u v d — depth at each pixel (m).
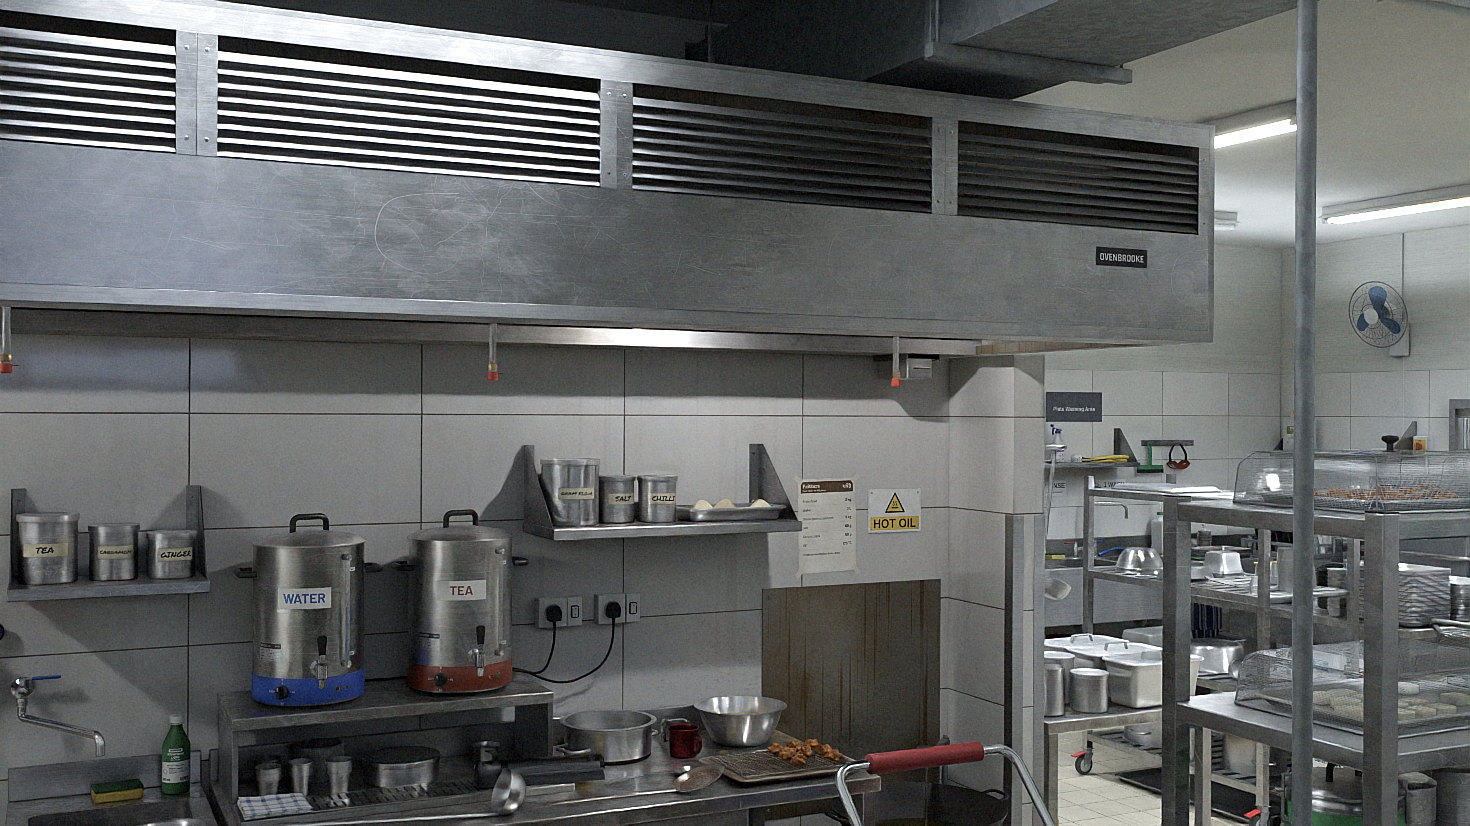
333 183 2.613
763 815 4.281
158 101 2.496
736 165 3.160
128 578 3.424
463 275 2.720
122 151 2.456
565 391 4.071
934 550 4.630
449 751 3.886
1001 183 3.284
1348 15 4.162
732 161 2.972
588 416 4.103
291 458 3.739
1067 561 9.051
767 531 4.046
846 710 4.484
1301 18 1.808
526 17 4.015
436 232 2.697
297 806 3.293
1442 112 5.490
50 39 2.411
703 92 3.124
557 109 2.976
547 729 3.694
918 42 3.110
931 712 4.625
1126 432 9.411
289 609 3.435
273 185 2.566
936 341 4.345
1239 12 2.748
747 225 2.987
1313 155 1.804
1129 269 3.442
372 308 2.645
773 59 3.739
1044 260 3.329
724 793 3.527
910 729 4.590
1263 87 5.083
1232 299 9.818
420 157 2.687
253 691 3.495
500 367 3.986
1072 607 8.402
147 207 2.474
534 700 3.669
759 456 4.335
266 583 3.454
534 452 4.032
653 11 4.156
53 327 3.276
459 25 3.930
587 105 2.847
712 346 4.013
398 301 2.666
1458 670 2.493
